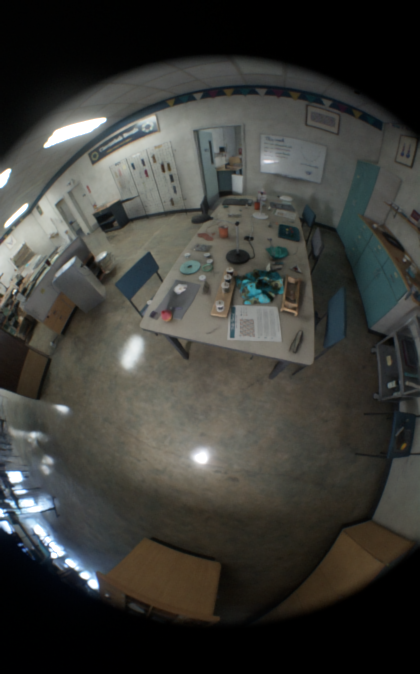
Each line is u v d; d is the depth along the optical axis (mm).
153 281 2108
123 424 1331
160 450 1218
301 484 968
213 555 638
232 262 1040
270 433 1223
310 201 2154
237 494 1002
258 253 1086
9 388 874
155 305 951
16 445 987
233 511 920
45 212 2470
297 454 1107
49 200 2046
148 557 416
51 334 1990
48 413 1364
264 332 809
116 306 1994
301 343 768
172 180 2269
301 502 876
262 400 1354
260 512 888
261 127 1010
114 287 2186
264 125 954
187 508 950
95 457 1157
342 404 1231
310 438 1151
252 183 2211
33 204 1798
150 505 951
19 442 1041
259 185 2214
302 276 962
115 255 2664
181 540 748
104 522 748
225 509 935
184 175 2239
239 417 1310
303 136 936
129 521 821
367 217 1338
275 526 785
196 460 1170
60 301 1707
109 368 1602
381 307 1196
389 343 1394
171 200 2762
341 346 1477
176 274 1053
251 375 1458
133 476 1093
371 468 849
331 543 479
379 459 865
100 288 2027
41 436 1191
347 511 678
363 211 1307
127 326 1820
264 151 1483
